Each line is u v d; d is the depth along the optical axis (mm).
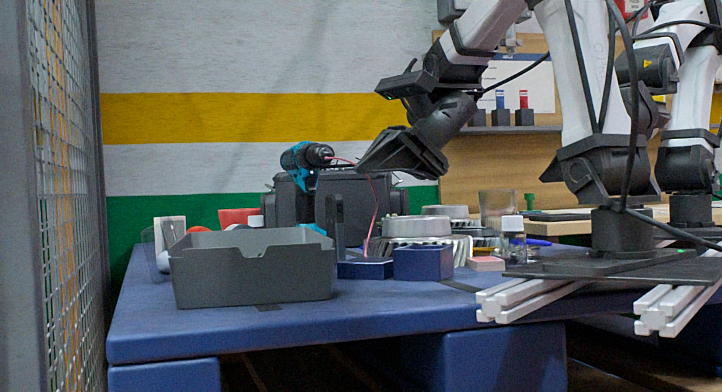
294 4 1907
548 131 2015
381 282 912
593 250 751
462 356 729
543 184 2105
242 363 1538
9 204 669
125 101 1788
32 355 676
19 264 672
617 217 723
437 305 728
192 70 1834
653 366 931
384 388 878
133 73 1793
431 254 904
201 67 1840
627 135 745
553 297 721
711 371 874
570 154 764
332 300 783
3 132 667
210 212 1851
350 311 711
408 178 2006
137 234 1800
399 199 1423
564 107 787
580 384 862
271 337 672
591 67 761
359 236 1416
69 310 1075
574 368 935
